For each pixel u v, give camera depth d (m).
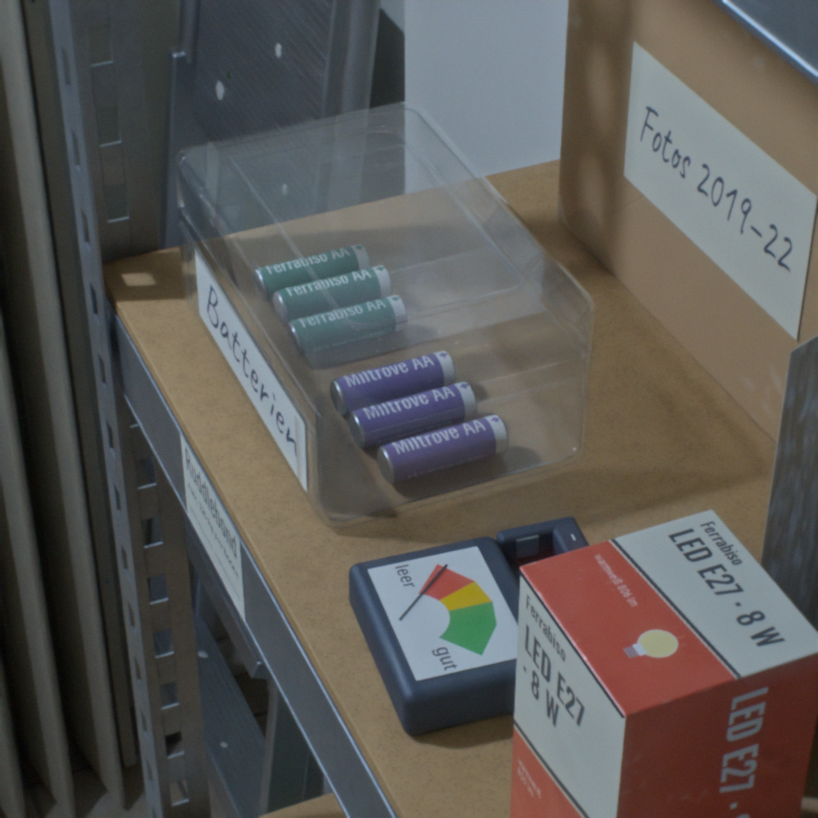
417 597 0.676
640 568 0.548
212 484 0.768
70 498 2.058
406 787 0.637
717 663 0.519
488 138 1.355
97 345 0.891
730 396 0.800
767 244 0.739
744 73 0.725
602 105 0.835
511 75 1.294
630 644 0.525
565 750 0.551
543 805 0.579
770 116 0.716
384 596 0.678
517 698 0.578
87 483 2.115
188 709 1.064
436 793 0.635
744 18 0.316
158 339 0.832
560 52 1.217
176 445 0.807
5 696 2.209
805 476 0.574
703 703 0.515
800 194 0.710
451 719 0.652
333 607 0.703
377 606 0.674
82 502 2.034
